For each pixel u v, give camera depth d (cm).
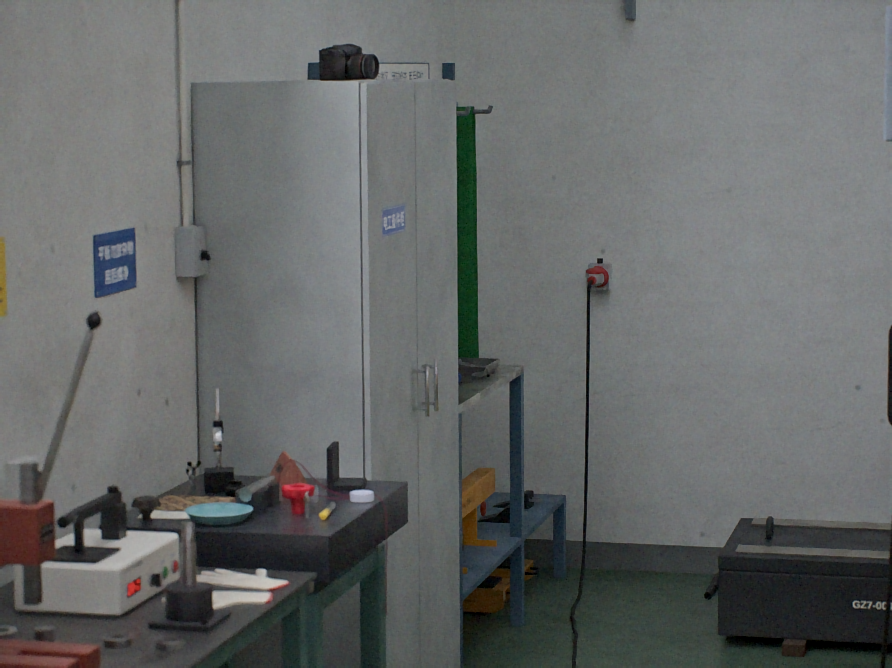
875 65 768.1
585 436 779.4
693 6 781.0
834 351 783.4
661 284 795.7
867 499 786.8
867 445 784.5
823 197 777.9
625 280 798.7
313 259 542.9
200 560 470.9
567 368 807.8
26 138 455.5
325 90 537.0
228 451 554.4
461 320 776.4
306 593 472.0
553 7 793.2
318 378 546.3
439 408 610.5
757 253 785.9
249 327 549.1
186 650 395.6
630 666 680.4
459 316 776.4
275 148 541.9
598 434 807.9
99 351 494.8
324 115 537.8
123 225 506.6
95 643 400.9
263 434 551.6
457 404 630.6
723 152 784.6
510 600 729.5
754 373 791.3
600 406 806.5
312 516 483.5
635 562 809.8
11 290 450.3
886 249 774.7
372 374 545.0
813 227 780.0
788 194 780.7
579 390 807.7
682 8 782.1
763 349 789.5
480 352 815.2
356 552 483.2
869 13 766.5
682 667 678.9
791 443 791.0
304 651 455.1
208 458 556.0
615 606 756.3
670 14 783.3
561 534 796.2
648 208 793.5
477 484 710.8
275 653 557.8
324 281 542.9
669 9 783.2
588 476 810.7
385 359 556.2
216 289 550.0
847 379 783.4
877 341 779.3
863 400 782.9
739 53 779.1
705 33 781.1
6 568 450.9
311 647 472.0
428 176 593.3
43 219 464.5
